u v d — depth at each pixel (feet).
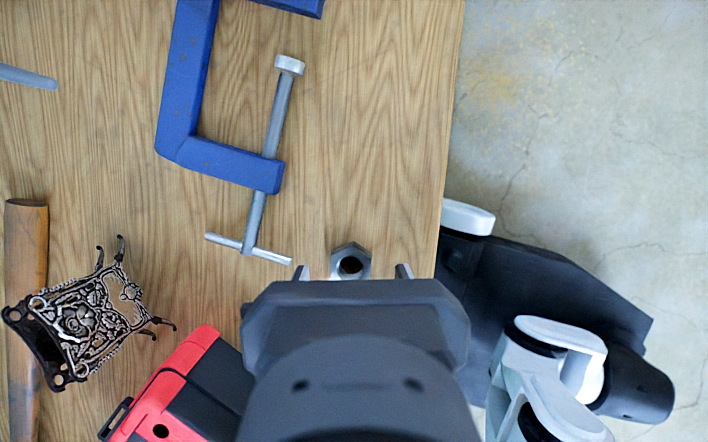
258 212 0.960
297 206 0.999
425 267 1.009
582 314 3.310
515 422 2.004
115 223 1.049
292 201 0.998
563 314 3.323
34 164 1.029
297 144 0.965
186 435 0.834
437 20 0.879
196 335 1.027
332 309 0.633
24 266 1.018
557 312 3.323
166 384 0.860
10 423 1.146
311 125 0.952
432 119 0.928
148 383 0.909
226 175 0.937
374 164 0.961
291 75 0.887
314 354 0.433
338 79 0.924
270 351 0.529
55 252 1.082
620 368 2.845
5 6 0.945
